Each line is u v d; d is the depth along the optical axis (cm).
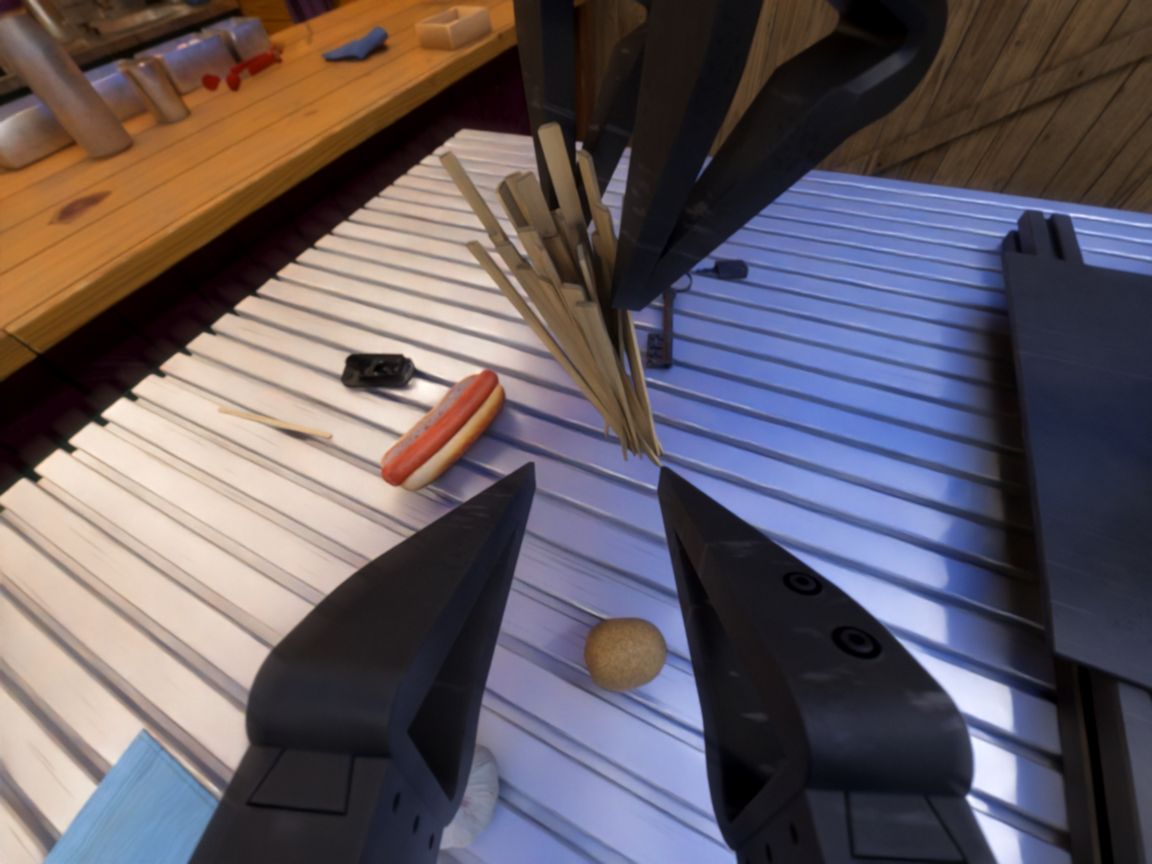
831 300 47.3
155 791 26.3
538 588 32.4
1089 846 21.0
